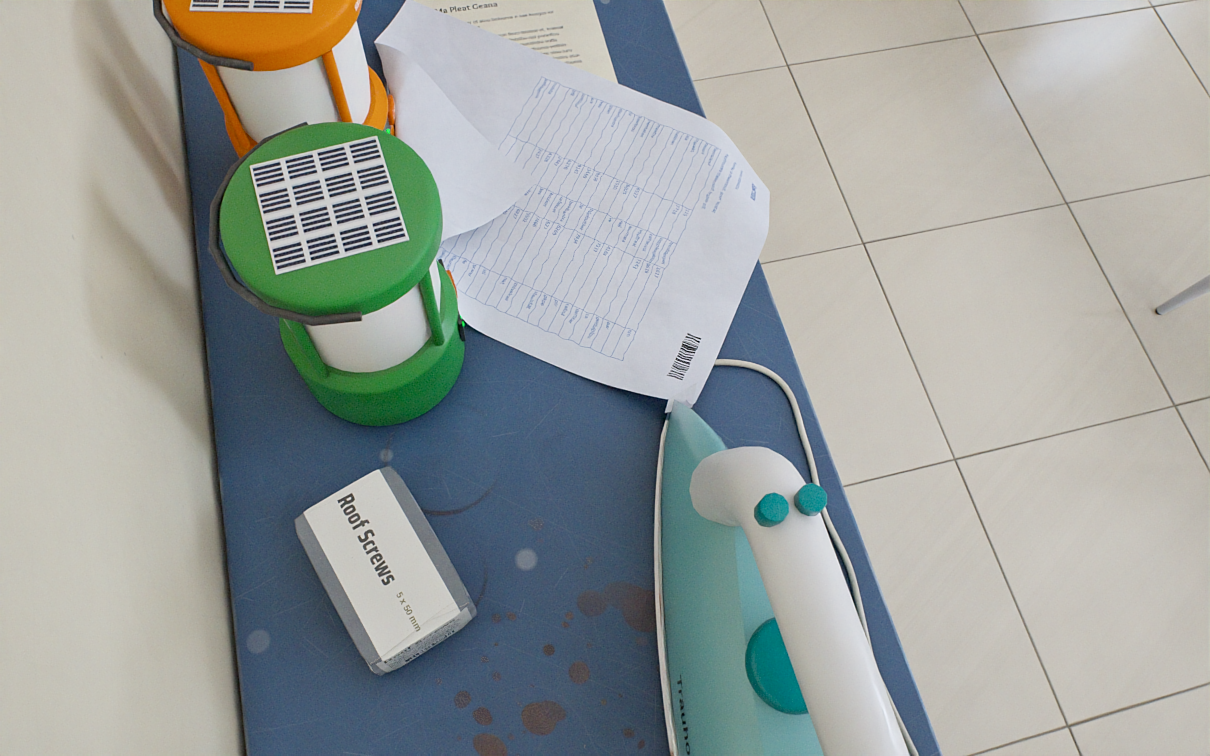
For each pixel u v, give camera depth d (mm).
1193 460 1402
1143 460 1396
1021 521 1343
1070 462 1386
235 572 456
